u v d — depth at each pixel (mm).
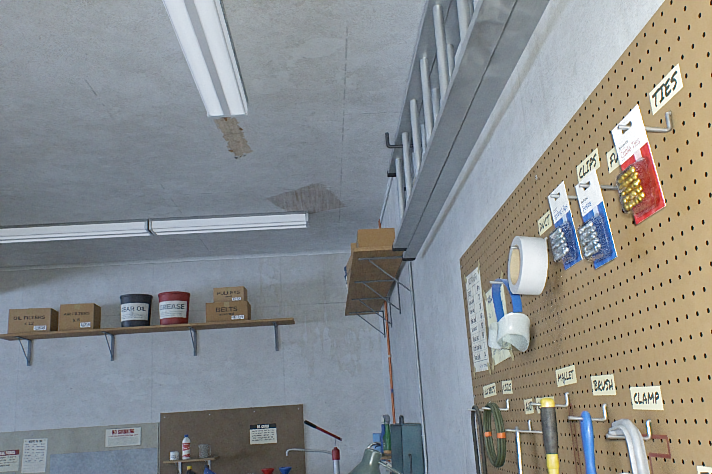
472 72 1615
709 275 814
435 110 2485
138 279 6653
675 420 913
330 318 6620
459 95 1728
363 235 4096
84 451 6226
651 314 964
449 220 2736
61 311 6237
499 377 1843
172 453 6009
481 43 1490
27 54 3002
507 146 1847
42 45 2941
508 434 1780
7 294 6574
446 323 2926
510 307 1698
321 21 2897
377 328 6610
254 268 6719
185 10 2613
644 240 974
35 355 6439
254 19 2852
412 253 3380
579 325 1241
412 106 2580
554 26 1444
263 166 4481
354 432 6359
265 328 6574
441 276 2989
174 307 6281
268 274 6708
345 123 3910
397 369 5110
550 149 1347
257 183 4789
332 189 5014
